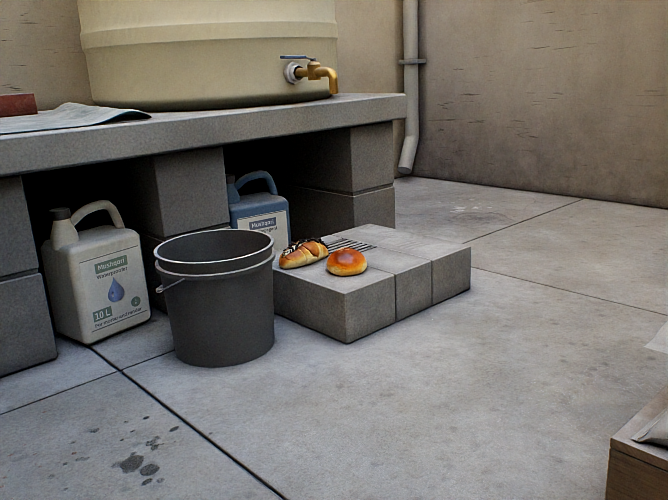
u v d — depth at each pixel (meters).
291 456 1.032
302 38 1.713
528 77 2.771
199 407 1.196
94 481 0.995
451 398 1.182
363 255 1.526
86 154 1.339
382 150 2.021
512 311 1.565
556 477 0.948
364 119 1.878
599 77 2.537
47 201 2.164
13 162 1.244
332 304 1.429
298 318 1.546
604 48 2.496
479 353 1.354
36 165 1.274
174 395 1.245
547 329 1.453
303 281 1.493
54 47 2.086
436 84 3.156
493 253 2.027
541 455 1.002
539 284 1.736
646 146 2.463
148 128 1.422
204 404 1.206
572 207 2.564
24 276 1.347
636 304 1.568
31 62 2.047
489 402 1.162
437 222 2.440
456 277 1.666
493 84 2.911
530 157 2.856
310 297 1.487
